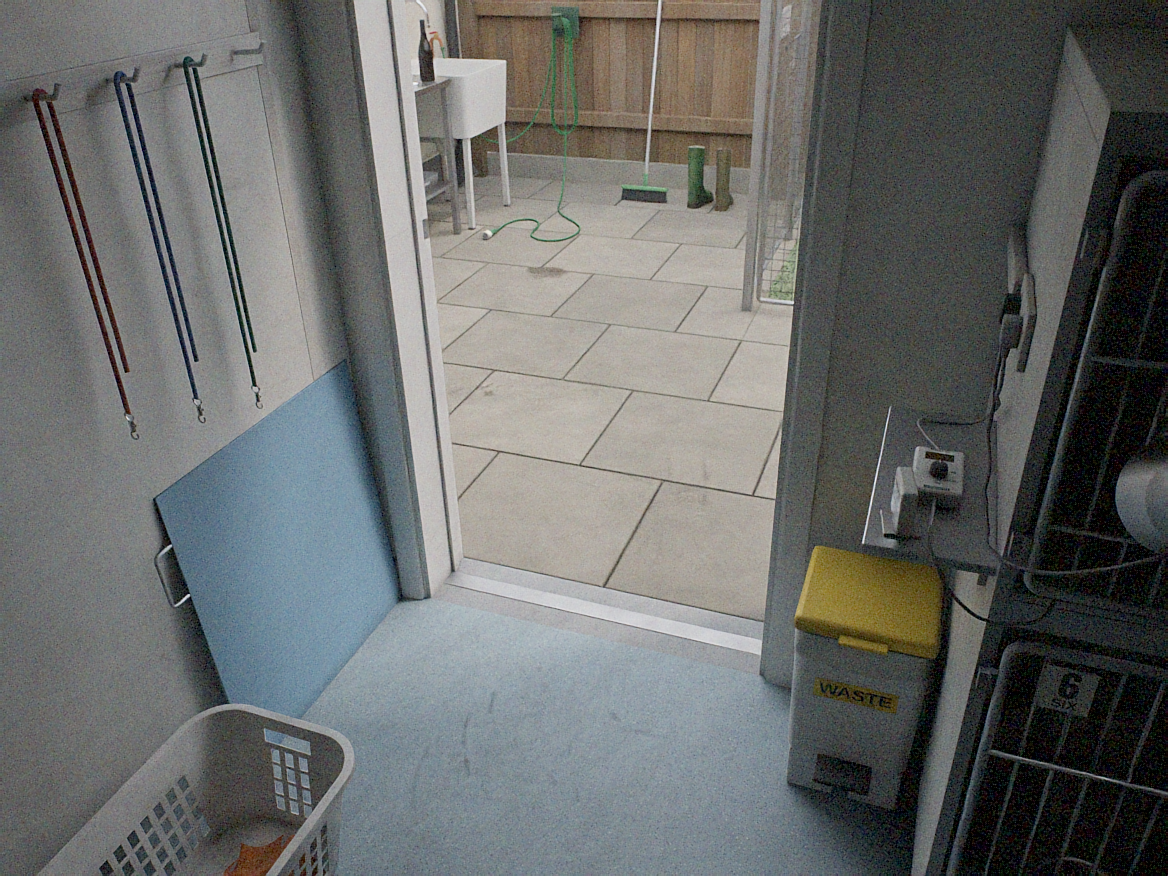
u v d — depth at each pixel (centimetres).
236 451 199.1
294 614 222.0
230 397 196.0
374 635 253.3
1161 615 113.2
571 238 542.3
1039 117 157.4
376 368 231.5
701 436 341.6
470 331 429.7
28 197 145.6
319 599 230.6
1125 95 99.3
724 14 563.1
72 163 152.0
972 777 135.3
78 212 150.2
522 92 634.3
